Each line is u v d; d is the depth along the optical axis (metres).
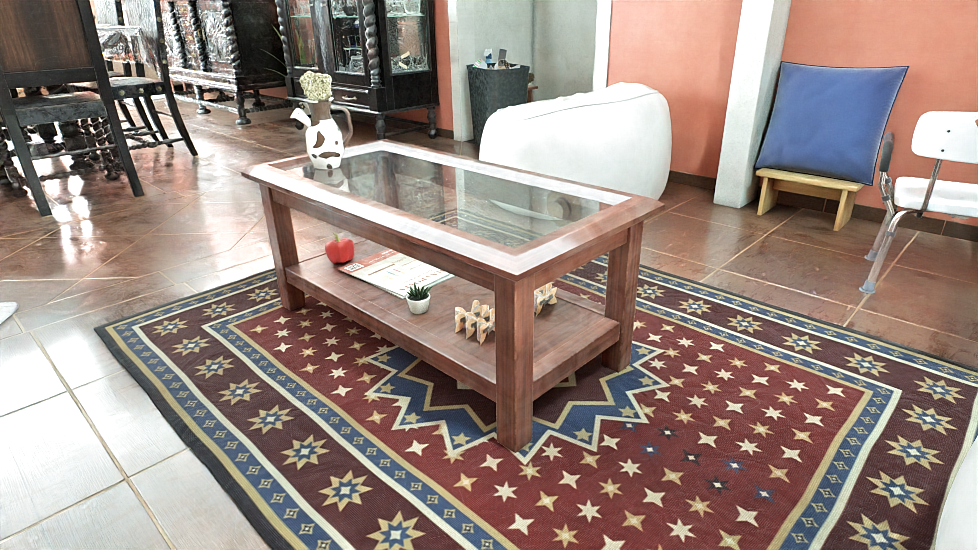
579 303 1.481
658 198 2.572
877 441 1.210
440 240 1.110
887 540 0.990
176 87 6.958
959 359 1.487
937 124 1.589
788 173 2.397
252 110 4.701
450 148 3.764
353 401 1.363
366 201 1.303
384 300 1.523
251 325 1.697
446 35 3.749
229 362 1.522
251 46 4.506
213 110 5.342
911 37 2.132
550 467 1.158
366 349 1.568
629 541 0.997
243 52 4.475
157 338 1.637
